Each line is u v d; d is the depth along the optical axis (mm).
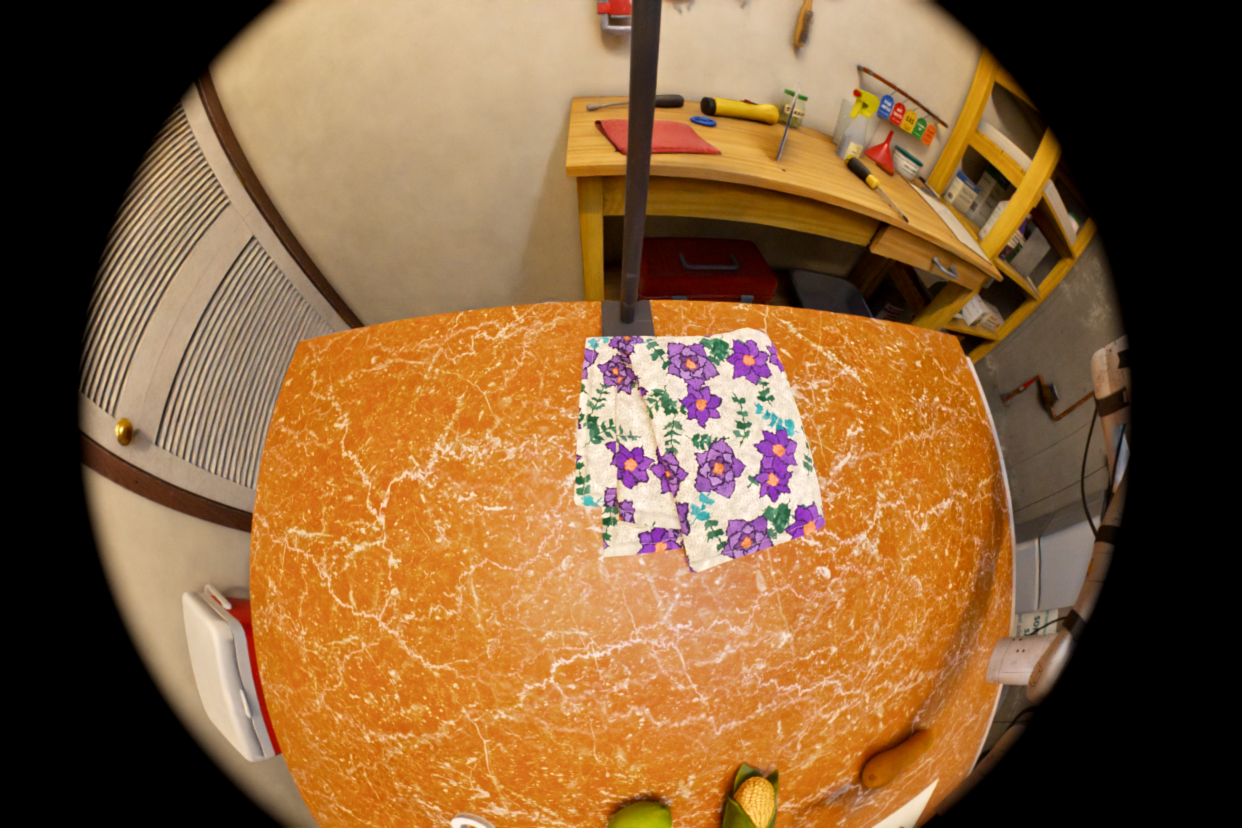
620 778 178
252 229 494
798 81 438
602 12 311
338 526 281
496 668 232
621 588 268
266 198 501
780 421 298
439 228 880
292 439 323
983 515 259
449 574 269
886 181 453
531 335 379
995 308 740
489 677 227
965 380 362
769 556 275
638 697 222
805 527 257
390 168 632
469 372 360
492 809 146
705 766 179
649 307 381
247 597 439
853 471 306
